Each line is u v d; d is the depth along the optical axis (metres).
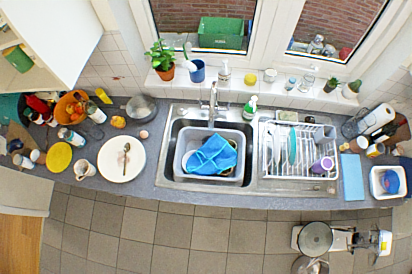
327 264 1.366
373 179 0.879
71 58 0.534
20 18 0.292
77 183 0.961
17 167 0.992
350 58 0.882
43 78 0.575
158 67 0.968
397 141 0.913
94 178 0.972
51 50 0.440
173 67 0.947
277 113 1.089
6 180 1.199
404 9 0.456
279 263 1.540
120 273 1.512
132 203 1.782
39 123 1.065
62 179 0.968
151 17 0.786
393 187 0.873
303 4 0.644
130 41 0.792
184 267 1.551
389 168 0.898
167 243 1.639
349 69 0.944
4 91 0.573
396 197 0.879
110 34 0.696
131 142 1.016
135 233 1.671
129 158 0.987
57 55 0.469
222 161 1.072
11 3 0.241
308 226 1.414
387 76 0.720
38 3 0.328
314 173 0.969
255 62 1.002
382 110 0.850
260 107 1.119
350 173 0.951
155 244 1.634
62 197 1.791
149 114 1.024
